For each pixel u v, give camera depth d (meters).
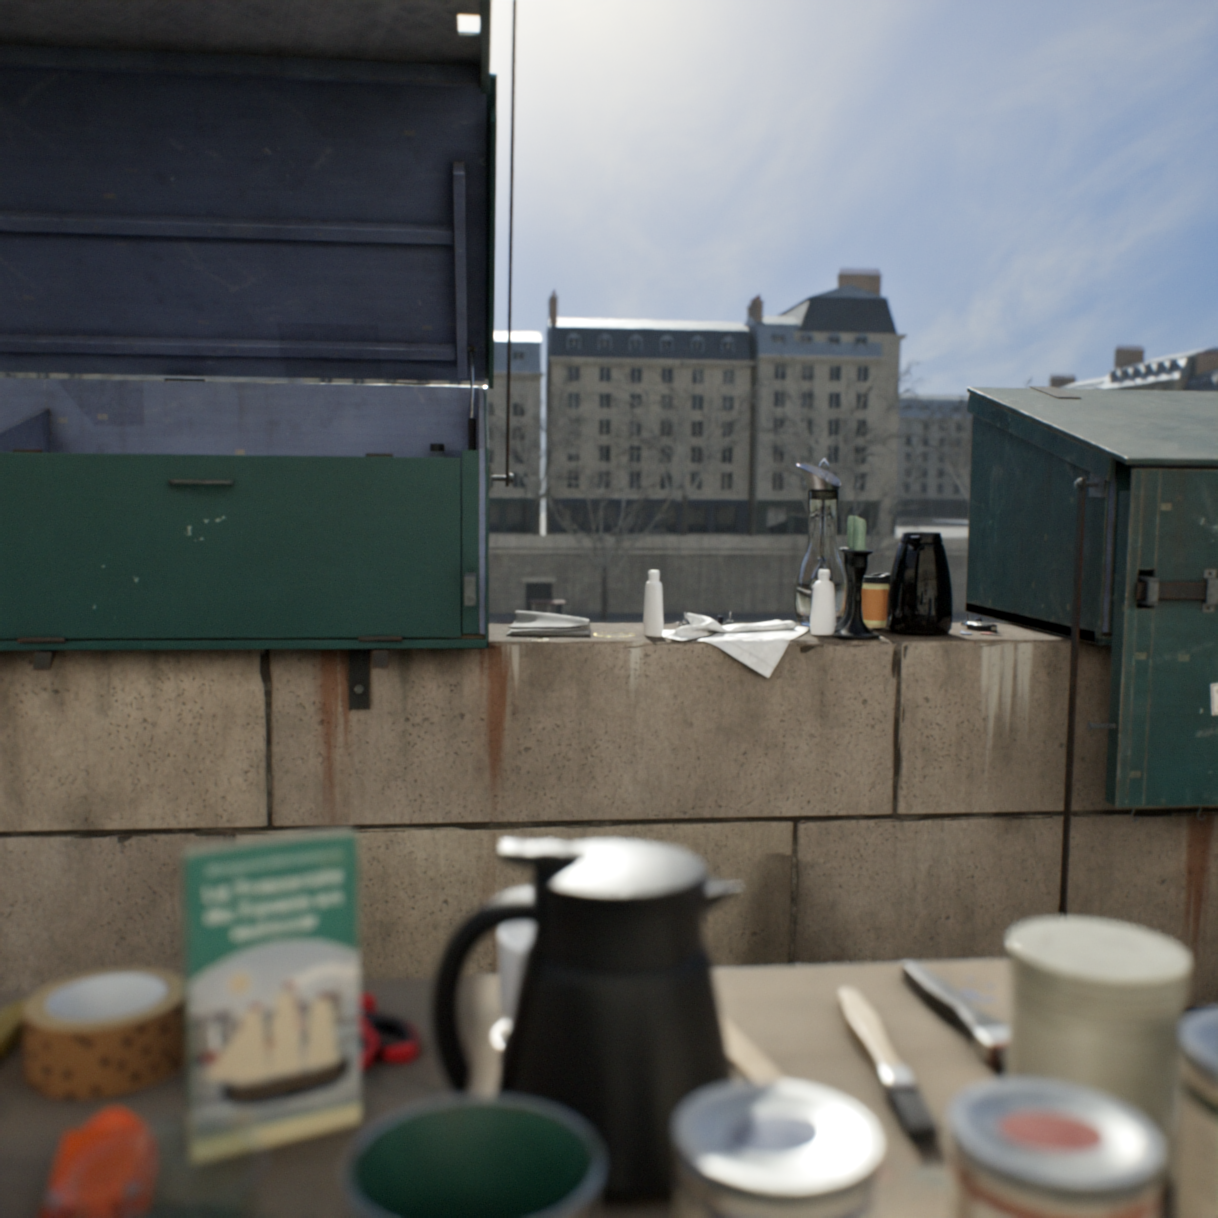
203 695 2.337
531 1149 0.634
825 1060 0.905
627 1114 0.713
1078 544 2.409
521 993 0.761
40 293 2.595
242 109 2.255
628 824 2.454
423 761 2.394
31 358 2.753
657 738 2.439
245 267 2.568
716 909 2.486
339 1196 0.725
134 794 2.341
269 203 2.435
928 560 2.543
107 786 2.334
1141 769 2.330
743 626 2.559
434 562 2.250
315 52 2.111
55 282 2.573
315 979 0.785
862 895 2.516
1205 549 2.302
